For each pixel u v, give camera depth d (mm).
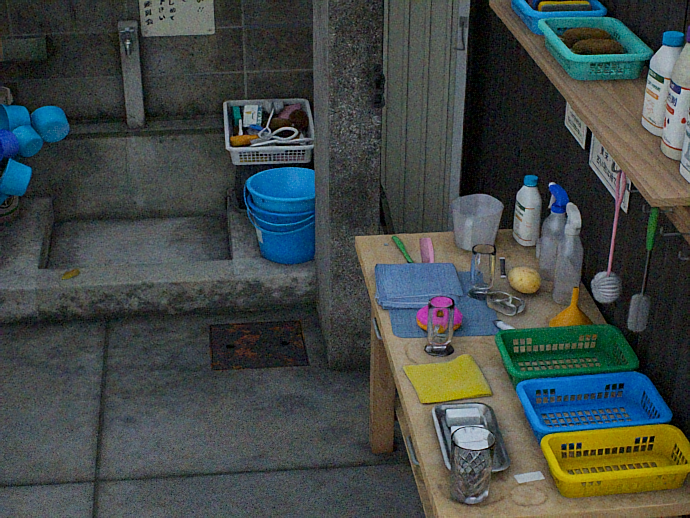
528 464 2446
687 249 2435
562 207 3020
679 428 2561
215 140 4827
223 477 3525
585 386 2610
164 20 4649
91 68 4723
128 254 4660
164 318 4308
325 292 3984
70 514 3375
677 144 2105
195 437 3695
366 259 3210
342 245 3780
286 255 4342
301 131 4673
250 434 3710
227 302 4328
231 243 4514
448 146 4188
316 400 3869
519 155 3722
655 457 2460
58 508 3397
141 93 4721
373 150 3619
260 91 4849
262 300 4339
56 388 3922
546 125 3366
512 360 2779
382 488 3483
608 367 2637
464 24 3938
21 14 4579
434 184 4279
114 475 3530
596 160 2927
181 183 4898
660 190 2015
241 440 3683
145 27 4656
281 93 4863
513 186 3791
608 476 2309
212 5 4638
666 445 2457
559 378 2600
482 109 4137
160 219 4944
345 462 3589
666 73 2153
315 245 4235
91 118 4833
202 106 4857
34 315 4273
